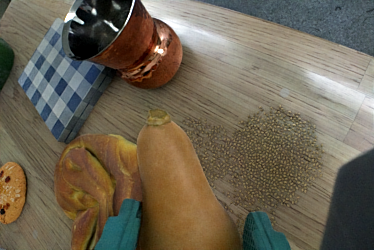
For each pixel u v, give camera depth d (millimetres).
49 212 344
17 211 362
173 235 156
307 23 1177
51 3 472
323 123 218
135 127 308
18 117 431
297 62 240
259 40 263
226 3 1406
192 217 156
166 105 296
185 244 155
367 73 210
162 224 158
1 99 476
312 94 228
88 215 252
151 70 262
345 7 1109
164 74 272
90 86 332
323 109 221
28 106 423
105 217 245
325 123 218
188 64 295
